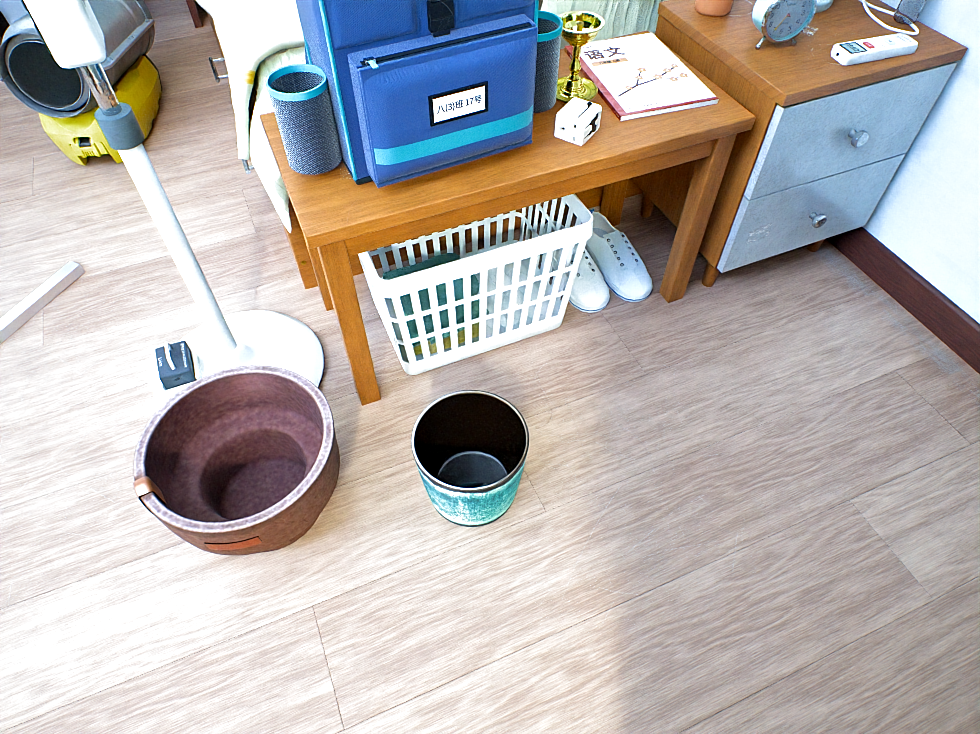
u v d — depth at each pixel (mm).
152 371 1347
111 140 891
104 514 1149
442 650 1003
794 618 1029
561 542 1111
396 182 966
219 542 936
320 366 1329
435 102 881
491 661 993
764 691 964
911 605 1041
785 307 1447
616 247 1482
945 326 1365
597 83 1162
